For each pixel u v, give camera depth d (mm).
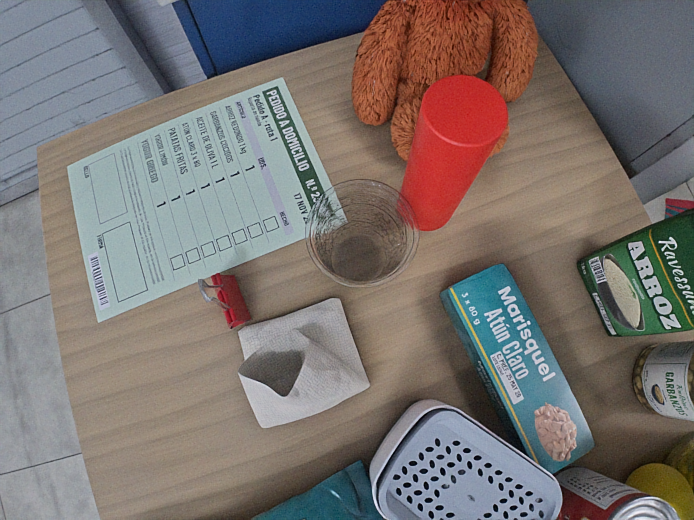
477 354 346
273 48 541
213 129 443
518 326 348
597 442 352
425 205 317
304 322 368
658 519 239
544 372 337
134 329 388
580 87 504
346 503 312
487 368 339
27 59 901
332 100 451
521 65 383
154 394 372
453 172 255
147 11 1030
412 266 400
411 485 277
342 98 451
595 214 411
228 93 457
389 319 387
